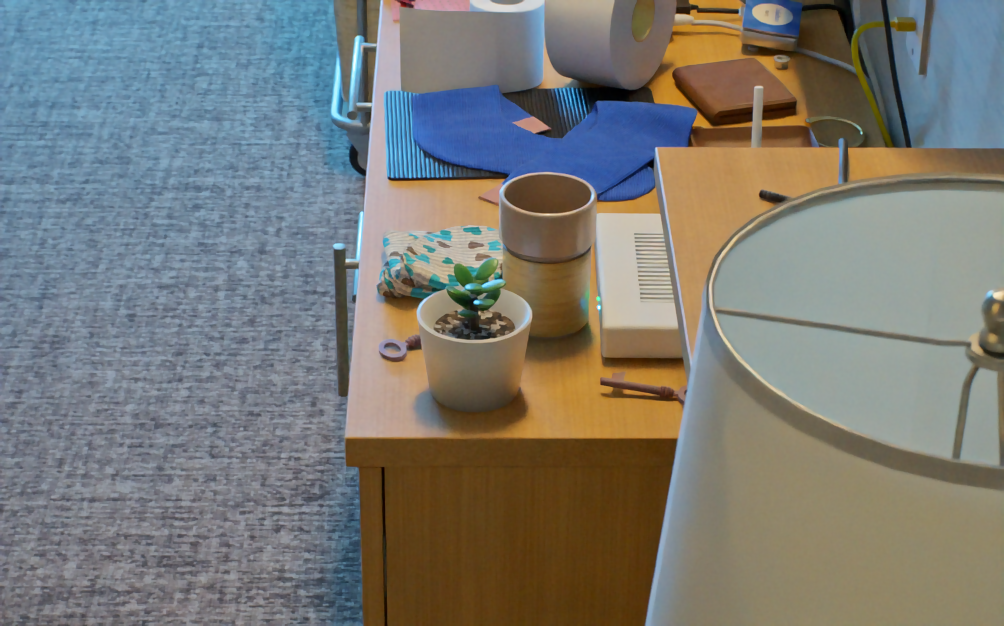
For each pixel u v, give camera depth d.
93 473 3.104
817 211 1.029
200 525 3.003
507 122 2.239
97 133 4.017
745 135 2.219
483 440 1.774
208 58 4.301
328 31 4.418
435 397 1.814
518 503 1.809
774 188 1.617
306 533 2.990
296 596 2.874
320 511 3.034
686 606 0.957
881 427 1.121
